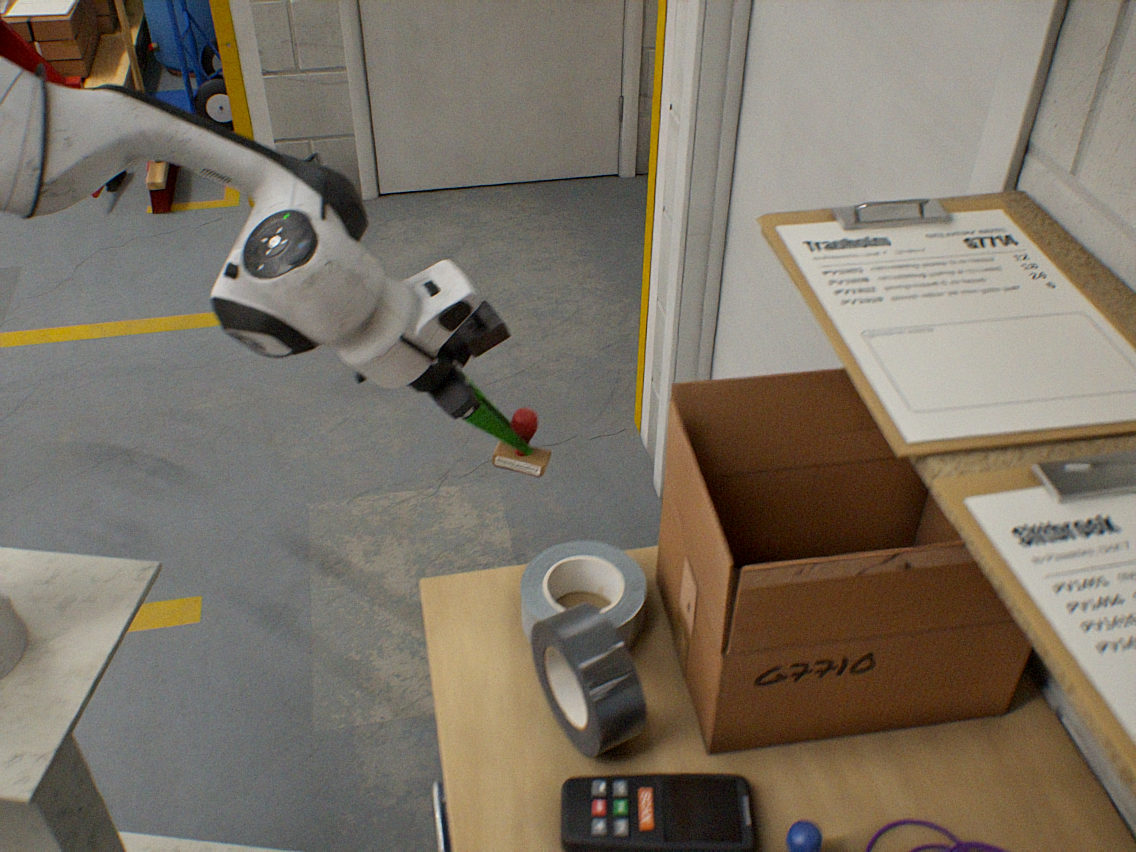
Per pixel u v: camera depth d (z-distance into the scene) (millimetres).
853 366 814
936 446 745
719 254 2223
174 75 4615
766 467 1139
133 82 4500
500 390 2968
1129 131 897
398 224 3659
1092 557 664
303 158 3670
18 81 873
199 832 1968
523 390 2969
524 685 1112
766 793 1020
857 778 1033
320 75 3510
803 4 1698
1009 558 663
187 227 3634
